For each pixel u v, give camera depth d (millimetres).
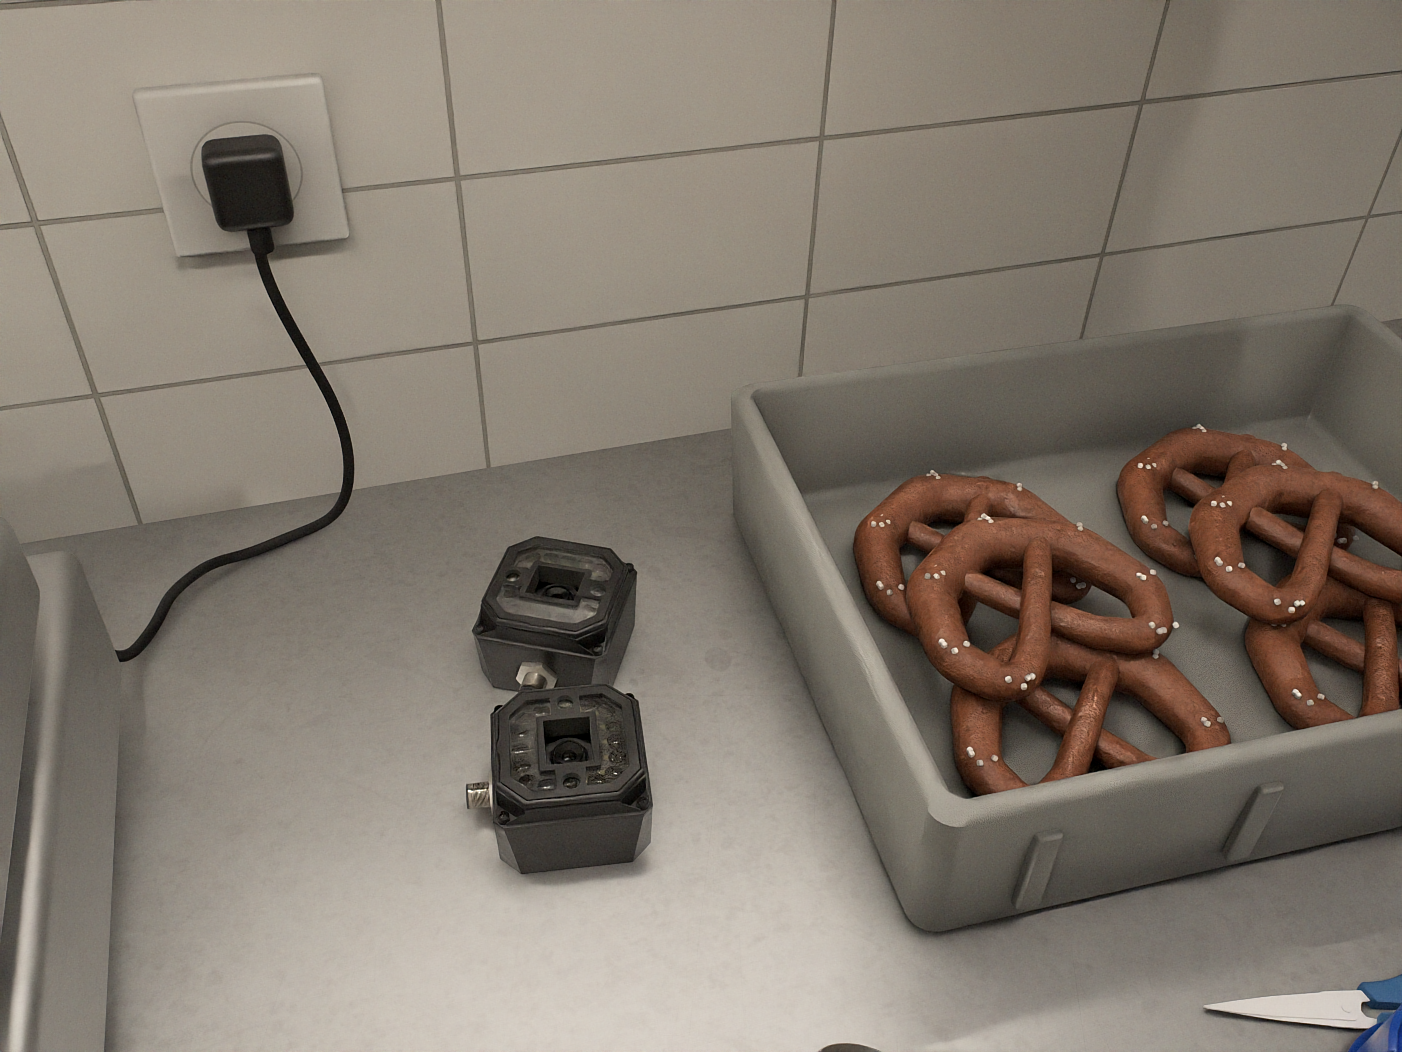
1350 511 700
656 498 773
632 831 565
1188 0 725
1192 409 797
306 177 633
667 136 685
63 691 523
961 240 785
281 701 647
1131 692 637
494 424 772
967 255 794
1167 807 528
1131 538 738
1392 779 564
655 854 585
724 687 661
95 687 571
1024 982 542
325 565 722
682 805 605
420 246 684
